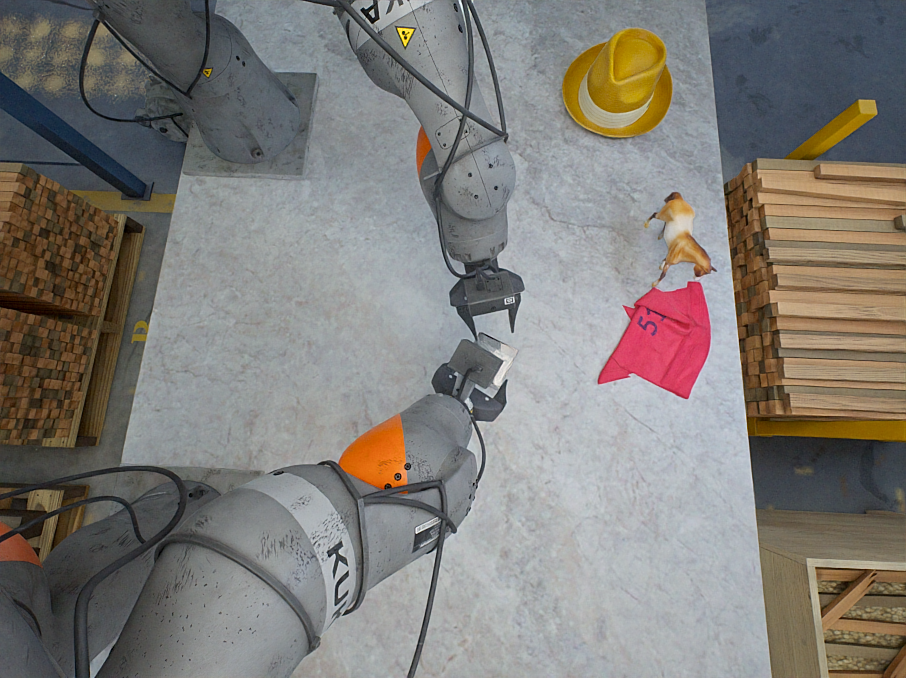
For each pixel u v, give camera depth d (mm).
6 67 2033
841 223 1016
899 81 2007
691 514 776
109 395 1697
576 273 877
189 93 749
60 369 1490
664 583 752
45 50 2055
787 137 1944
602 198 914
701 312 847
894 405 904
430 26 417
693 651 729
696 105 964
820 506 1602
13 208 1313
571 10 1022
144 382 831
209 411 818
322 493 315
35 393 1399
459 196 484
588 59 984
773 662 1000
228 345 846
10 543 411
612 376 824
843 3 2106
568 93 966
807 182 1018
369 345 846
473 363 550
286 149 922
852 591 1253
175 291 871
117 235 1712
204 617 228
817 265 993
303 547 273
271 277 877
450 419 522
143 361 840
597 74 892
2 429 1320
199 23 670
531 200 913
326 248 890
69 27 2083
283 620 247
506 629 737
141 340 1744
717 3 2108
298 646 256
